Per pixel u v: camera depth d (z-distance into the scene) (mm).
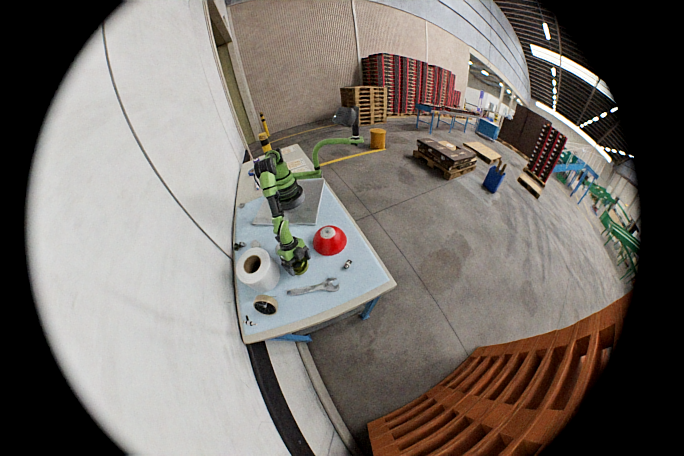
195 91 541
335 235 645
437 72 3974
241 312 522
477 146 3104
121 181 149
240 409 210
